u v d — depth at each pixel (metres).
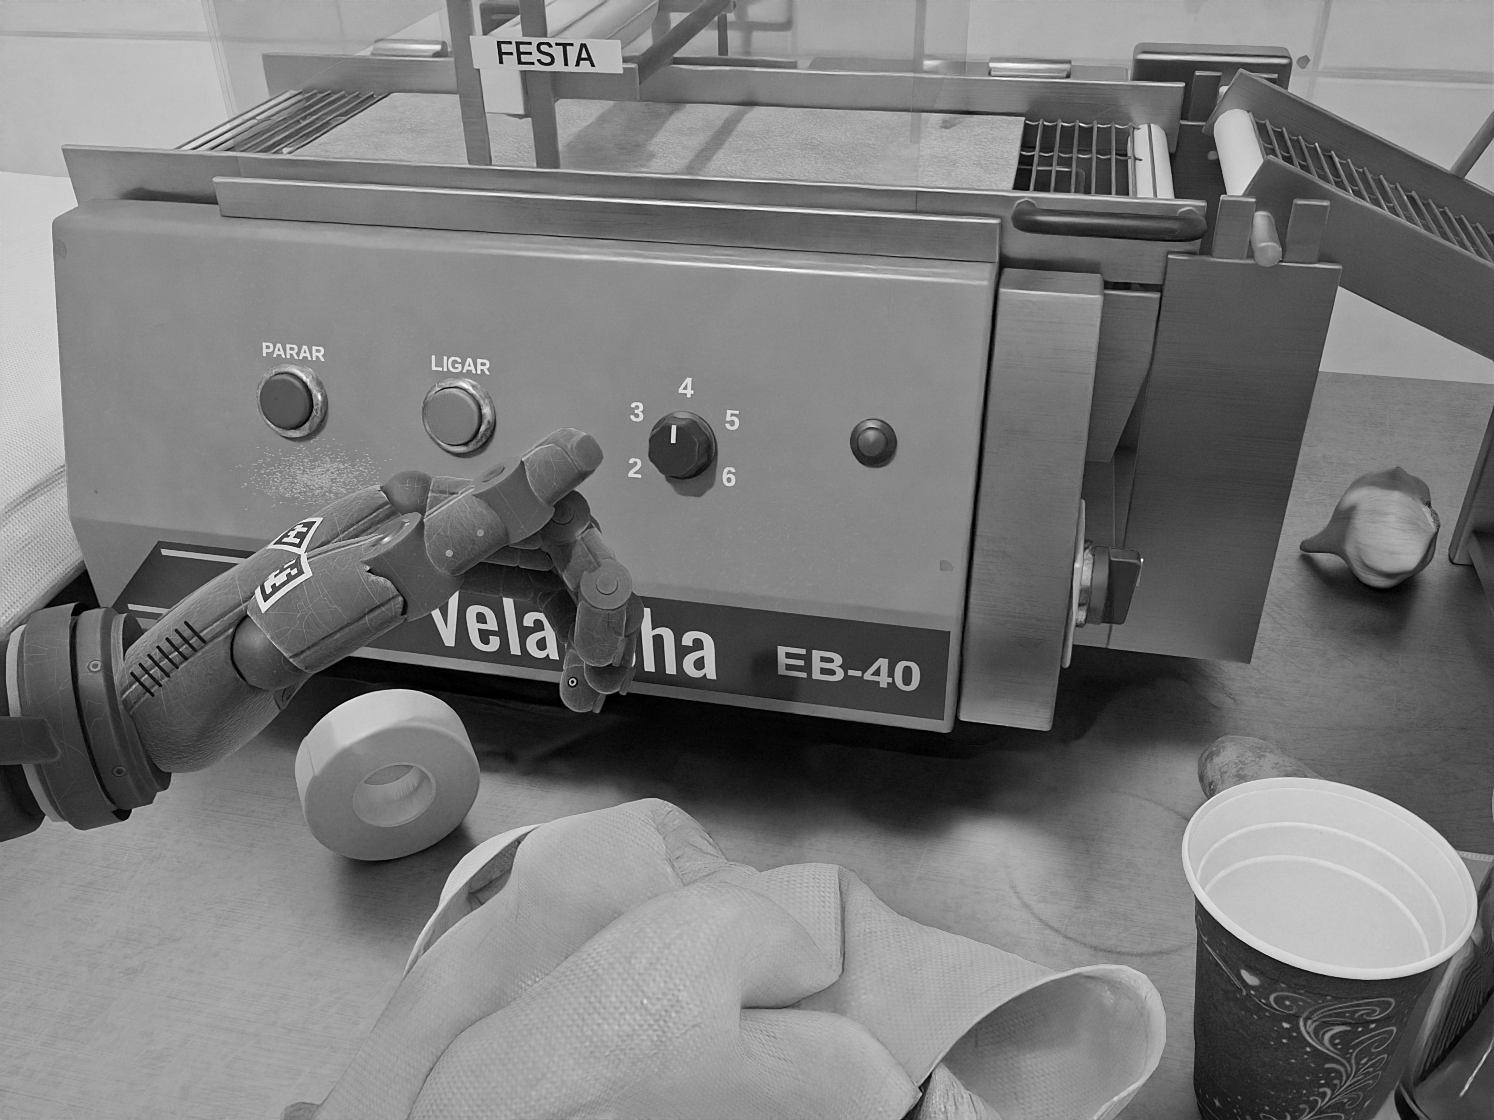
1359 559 0.679
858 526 0.523
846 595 0.529
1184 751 0.592
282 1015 0.485
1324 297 0.500
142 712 0.370
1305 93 0.834
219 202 0.561
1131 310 0.519
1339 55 0.818
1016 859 0.541
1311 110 0.611
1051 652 0.536
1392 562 0.661
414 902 0.529
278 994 0.493
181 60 0.989
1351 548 0.682
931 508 0.515
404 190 0.539
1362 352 0.914
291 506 0.574
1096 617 0.544
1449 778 0.574
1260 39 0.823
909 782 0.580
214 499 0.581
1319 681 0.631
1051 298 0.499
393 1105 0.413
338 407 0.559
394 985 0.495
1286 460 0.538
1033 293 0.500
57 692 0.363
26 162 1.067
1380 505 0.664
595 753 0.600
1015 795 0.572
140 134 1.030
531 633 0.575
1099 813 0.562
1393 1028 0.382
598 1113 0.391
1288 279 0.499
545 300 0.530
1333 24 0.809
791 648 0.548
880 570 0.524
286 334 0.557
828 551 0.527
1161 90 0.639
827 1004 0.442
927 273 0.498
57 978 0.501
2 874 0.545
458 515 0.377
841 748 0.599
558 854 0.456
